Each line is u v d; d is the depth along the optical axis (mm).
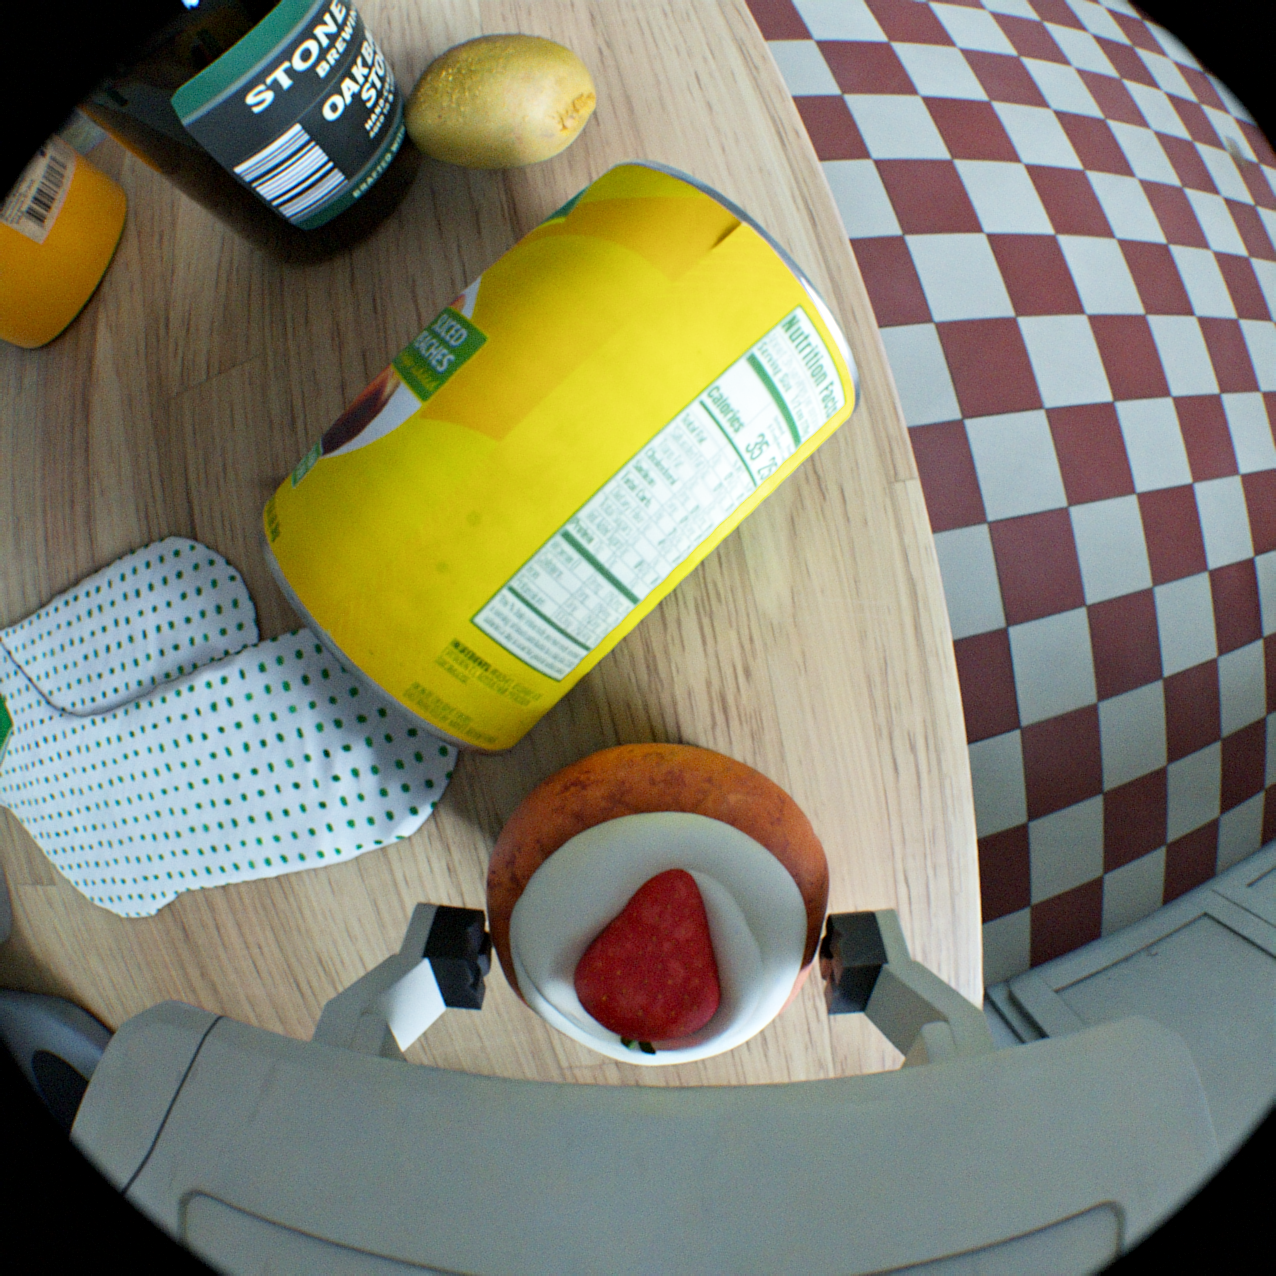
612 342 109
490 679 123
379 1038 104
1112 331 1062
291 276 183
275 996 194
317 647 185
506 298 113
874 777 187
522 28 178
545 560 116
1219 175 1028
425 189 181
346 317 183
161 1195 56
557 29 178
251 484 186
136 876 190
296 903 192
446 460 110
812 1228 68
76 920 195
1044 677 1093
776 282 110
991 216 1056
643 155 180
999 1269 56
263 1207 62
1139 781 1099
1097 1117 75
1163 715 1093
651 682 187
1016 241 1057
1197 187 1034
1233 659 1086
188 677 184
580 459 112
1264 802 1099
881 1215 69
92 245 165
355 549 111
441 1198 71
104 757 186
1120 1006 868
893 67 1041
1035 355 1068
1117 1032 91
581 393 110
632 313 109
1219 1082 566
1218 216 1037
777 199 180
